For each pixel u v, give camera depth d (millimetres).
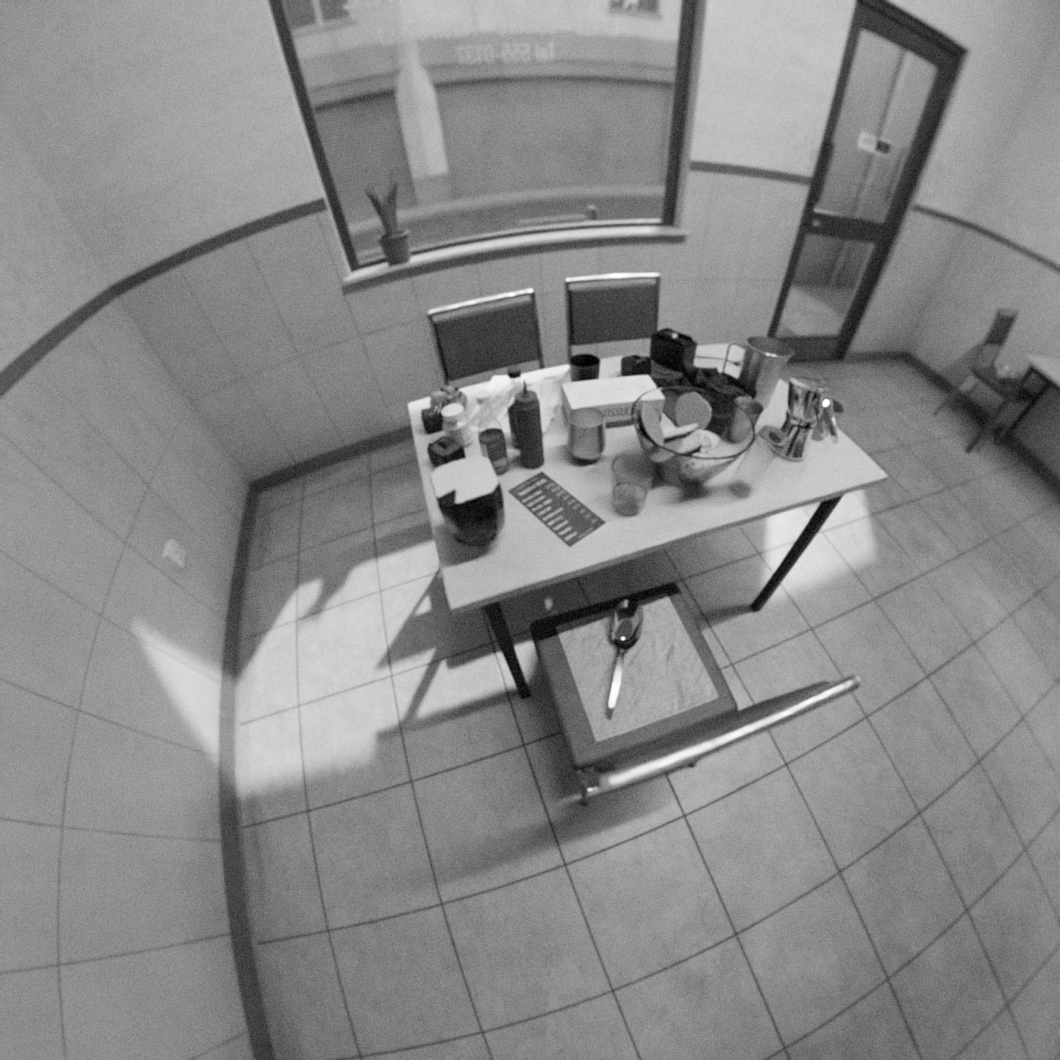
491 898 1045
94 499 853
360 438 1987
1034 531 1731
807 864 1046
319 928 976
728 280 1861
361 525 1806
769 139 1228
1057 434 1787
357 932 979
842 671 1368
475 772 1241
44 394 670
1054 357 1553
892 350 2624
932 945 856
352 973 913
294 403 1675
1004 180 1338
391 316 1537
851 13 727
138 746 835
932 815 1070
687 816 1152
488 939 984
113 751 747
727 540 1695
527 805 1187
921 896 942
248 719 1327
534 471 855
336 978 901
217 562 1470
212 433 1585
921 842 1031
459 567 729
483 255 1452
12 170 416
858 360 2637
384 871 1079
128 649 898
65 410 748
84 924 485
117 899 590
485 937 987
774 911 985
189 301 1108
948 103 1037
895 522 1749
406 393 1883
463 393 995
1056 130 909
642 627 971
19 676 540
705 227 1577
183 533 1276
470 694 1378
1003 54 745
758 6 738
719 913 998
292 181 953
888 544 1675
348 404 1803
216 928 828
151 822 784
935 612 1478
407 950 960
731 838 1108
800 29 807
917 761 1172
